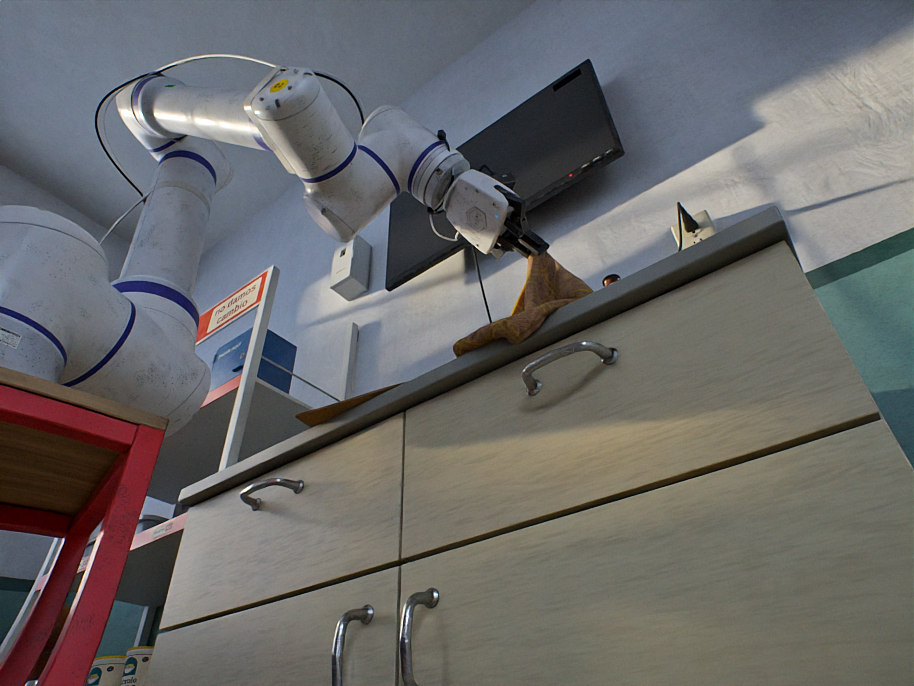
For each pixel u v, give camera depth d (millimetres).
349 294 1886
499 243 920
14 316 652
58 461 659
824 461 458
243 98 882
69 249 739
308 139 805
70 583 736
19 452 640
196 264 1061
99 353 767
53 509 760
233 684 734
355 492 775
